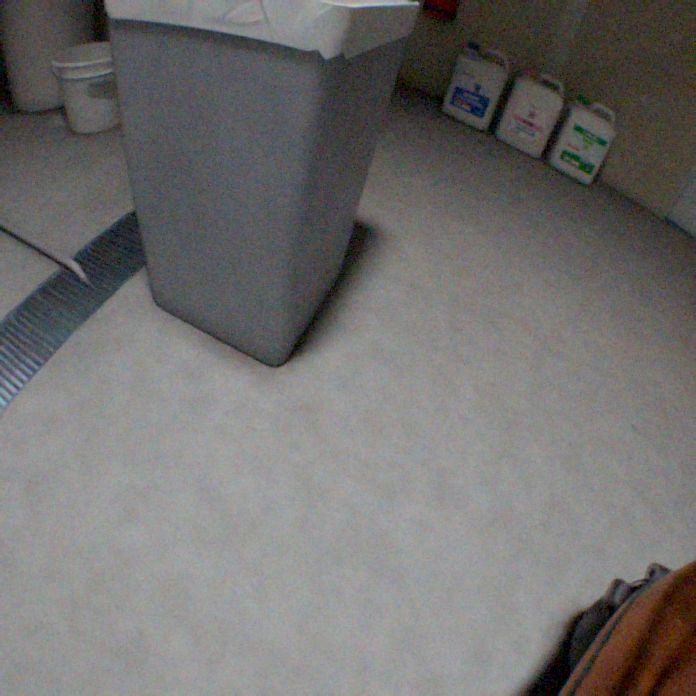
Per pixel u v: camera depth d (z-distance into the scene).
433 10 1.400
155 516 0.451
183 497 0.475
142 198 0.492
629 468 0.654
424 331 0.747
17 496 0.411
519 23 1.423
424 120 1.498
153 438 0.511
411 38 1.642
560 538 0.544
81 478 0.452
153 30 0.328
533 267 0.987
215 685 0.356
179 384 0.570
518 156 1.520
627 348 0.882
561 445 0.654
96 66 0.839
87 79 0.840
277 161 0.385
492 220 1.088
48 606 0.352
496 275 0.919
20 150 0.867
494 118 1.735
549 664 0.427
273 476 0.521
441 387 0.675
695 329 1.061
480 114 1.551
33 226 0.701
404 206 1.014
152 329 0.617
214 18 0.302
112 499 0.448
